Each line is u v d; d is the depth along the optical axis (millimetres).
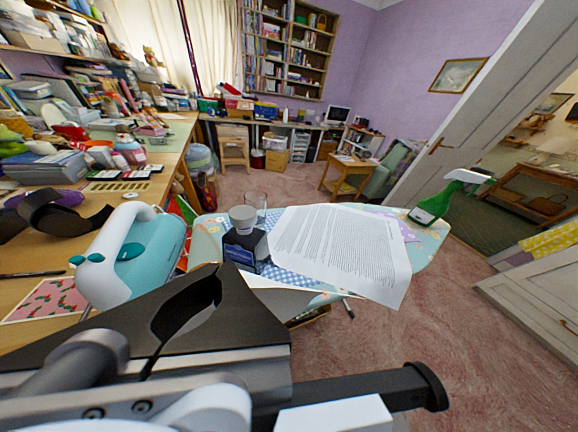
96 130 1193
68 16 1283
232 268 117
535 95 1197
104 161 783
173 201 1160
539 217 2483
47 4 1190
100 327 60
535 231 2277
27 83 1070
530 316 1077
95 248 215
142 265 272
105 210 556
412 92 2062
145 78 1940
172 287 89
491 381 890
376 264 400
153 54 1882
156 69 1948
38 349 50
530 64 991
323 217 526
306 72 2610
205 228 421
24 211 403
